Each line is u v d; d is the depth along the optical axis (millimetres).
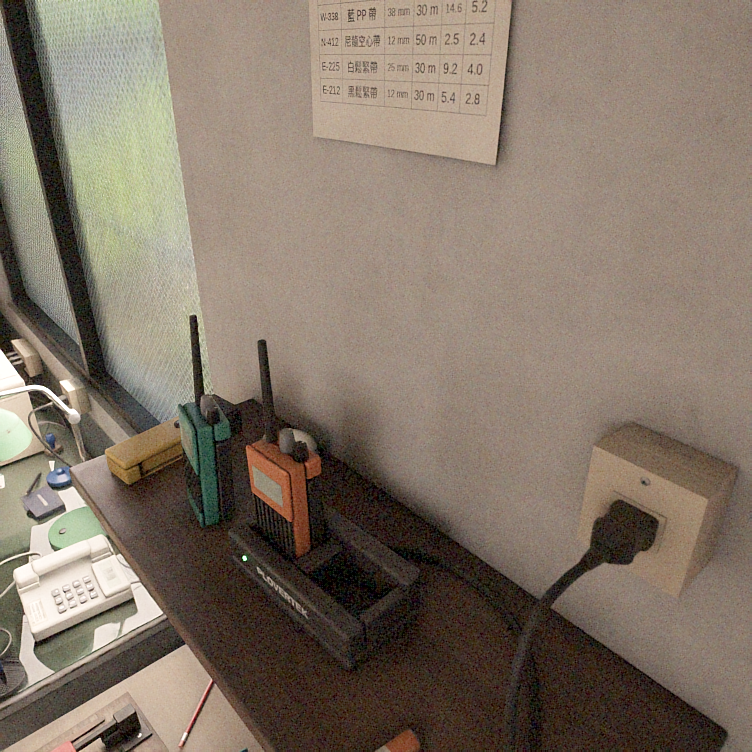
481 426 514
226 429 573
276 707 440
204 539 594
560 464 461
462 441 538
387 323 566
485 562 566
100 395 1581
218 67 646
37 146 1350
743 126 302
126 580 1312
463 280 478
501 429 497
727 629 396
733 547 376
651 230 354
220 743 1024
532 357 450
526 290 435
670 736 416
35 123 1332
